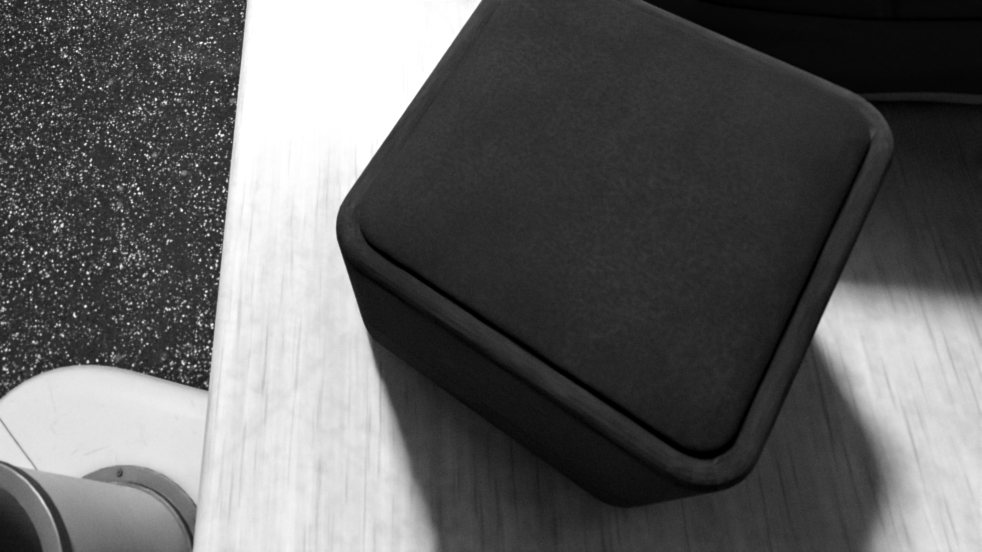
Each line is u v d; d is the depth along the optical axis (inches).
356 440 6.40
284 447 6.46
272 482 6.35
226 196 49.44
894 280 6.33
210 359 44.99
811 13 6.28
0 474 21.50
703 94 4.76
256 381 6.73
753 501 5.80
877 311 6.25
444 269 4.59
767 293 4.24
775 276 4.27
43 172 52.31
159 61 54.91
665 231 4.41
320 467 6.35
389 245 4.72
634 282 4.32
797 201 4.42
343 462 6.34
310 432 6.48
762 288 4.25
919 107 6.92
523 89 4.95
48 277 48.83
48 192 51.56
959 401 5.89
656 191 4.51
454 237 4.62
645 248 4.38
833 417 5.97
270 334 6.89
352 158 7.53
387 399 6.50
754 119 4.64
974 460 5.72
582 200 4.55
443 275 4.58
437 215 4.69
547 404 4.42
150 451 33.72
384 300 5.00
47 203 51.20
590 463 4.94
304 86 7.97
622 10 5.19
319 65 8.06
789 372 4.17
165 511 31.24
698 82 4.80
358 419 6.47
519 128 4.82
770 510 5.76
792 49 6.53
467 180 4.74
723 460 4.02
